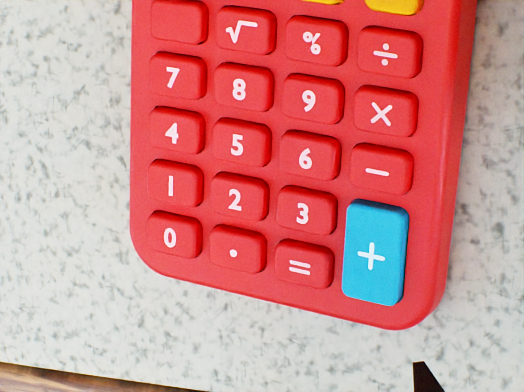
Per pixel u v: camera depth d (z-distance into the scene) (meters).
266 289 0.279
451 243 0.267
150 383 0.309
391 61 0.248
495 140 0.258
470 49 0.253
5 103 0.309
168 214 0.283
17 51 0.304
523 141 0.256
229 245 0.276
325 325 0.285
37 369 0.325
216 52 0.267
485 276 0.266
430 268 0.260
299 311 0.287
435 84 0.248
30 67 0.303
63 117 0.302
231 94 0.265
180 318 0.301
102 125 0.298
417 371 0.172
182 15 0.265
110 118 0.297
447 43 0.245
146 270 0.302
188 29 0.265
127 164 0.298
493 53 0.254
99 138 0.299
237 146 0.268
